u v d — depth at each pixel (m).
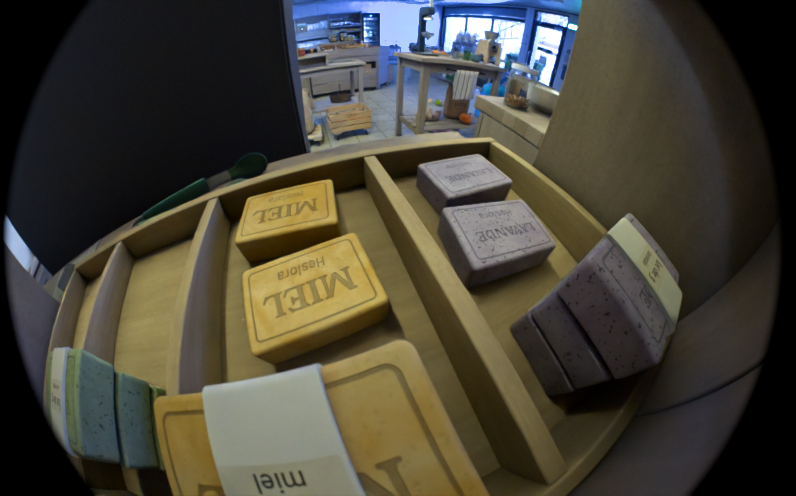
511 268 0.150
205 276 0.126
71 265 0.107
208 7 0.136
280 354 0.107
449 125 1.925
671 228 0.082
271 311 0.111
